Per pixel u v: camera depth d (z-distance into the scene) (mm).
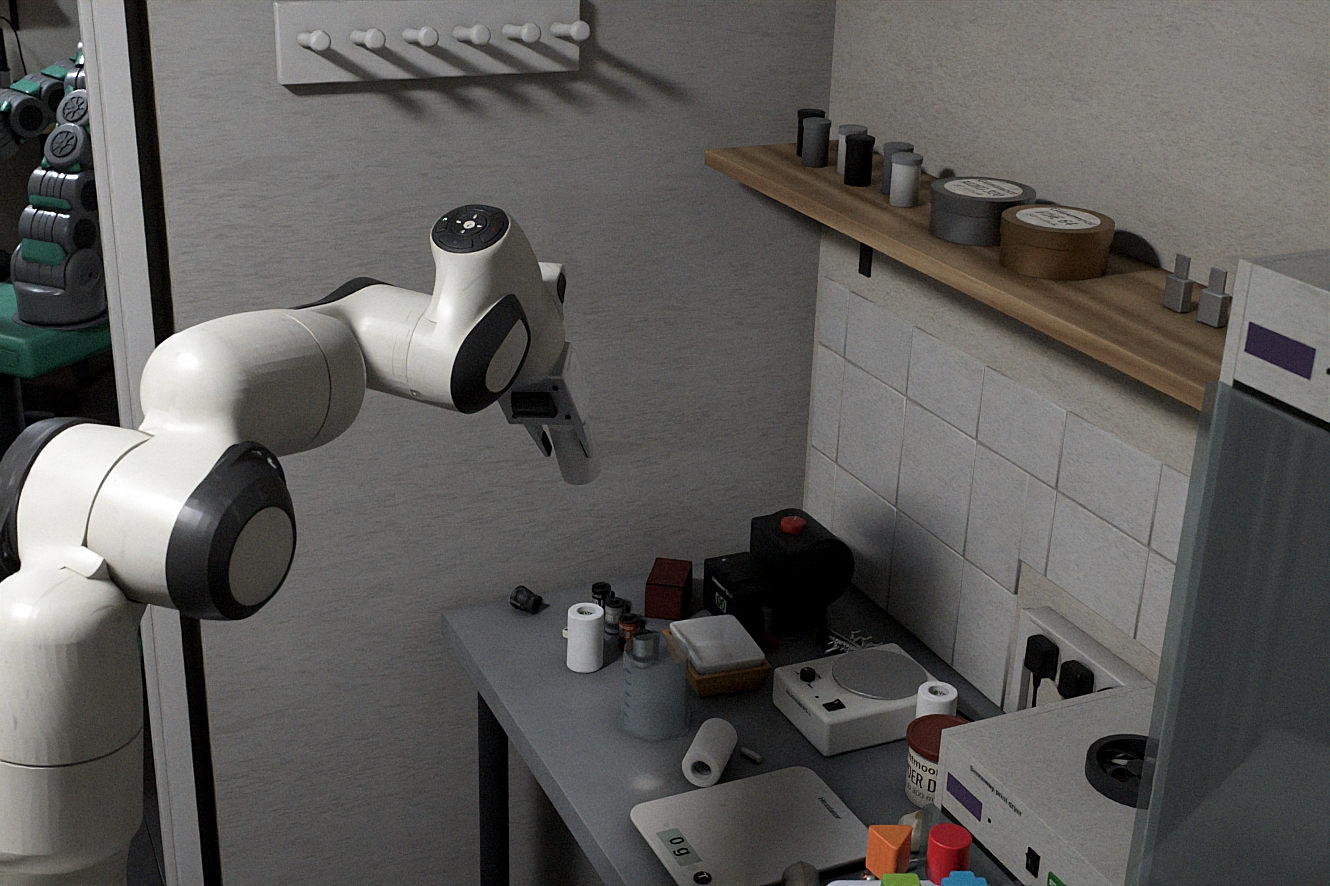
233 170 1857
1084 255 1550
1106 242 1558
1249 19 1463
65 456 1105
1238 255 1512
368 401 2025
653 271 2126
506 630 2103
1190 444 1604
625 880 1639
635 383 2174
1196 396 1299
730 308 2195
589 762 1830
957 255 1628
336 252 1941
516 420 1659
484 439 2110
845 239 2155
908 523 2093
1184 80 1547
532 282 1479
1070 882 1369
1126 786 1418
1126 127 1629
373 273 1969
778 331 2239
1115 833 1381
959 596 2010
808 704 1868
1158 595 1668
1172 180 1579
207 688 2086
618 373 2158
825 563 2099
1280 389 995
